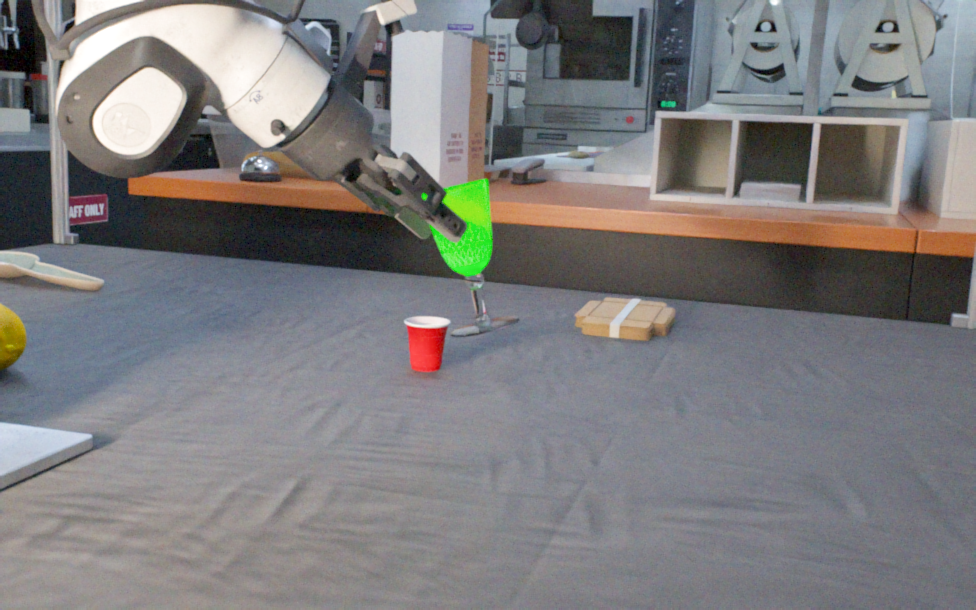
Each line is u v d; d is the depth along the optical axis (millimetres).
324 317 1369
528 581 625
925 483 837
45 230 3268
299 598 592
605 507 747
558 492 772
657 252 1837
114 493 738
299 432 886
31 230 3213
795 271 1775
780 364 1220
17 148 3130
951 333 1458
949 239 1682
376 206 956
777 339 1361
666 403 1028
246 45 791
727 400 1050
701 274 1820
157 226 2121
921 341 1393
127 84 759
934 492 817
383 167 858
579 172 2516
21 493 734
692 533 709
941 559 692
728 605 608
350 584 611
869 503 785
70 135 773
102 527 681
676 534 706
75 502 720
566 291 1657
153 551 647
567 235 1879
